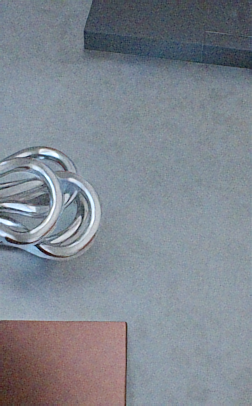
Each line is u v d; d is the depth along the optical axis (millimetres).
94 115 359
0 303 307
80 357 289
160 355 295
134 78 371
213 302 307
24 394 281
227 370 292
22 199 328
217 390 287
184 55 375
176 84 369
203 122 356
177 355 295
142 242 322
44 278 313
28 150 328
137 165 343
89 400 280
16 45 383
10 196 311
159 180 339
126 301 307
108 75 372
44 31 388
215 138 351
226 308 305
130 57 379
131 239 323
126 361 289
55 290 310
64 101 363
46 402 279
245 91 367
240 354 295
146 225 326
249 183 338
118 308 305
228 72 373
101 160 345
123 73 373
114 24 376
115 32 373
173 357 294
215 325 302
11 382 283
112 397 280
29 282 312
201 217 328
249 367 292
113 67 375
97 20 377
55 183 306
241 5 383
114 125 355
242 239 323
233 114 359
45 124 356
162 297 308
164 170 342
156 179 339
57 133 353
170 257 318
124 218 328
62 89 367
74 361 288
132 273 314
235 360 294
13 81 370
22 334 294
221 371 291
